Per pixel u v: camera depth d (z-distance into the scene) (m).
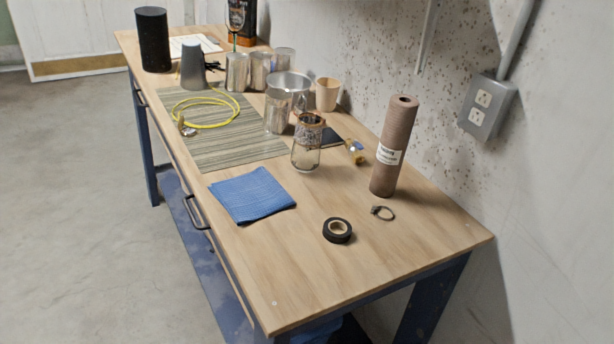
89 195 2.191
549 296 0.855
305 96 1.322
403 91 1.102
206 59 1.570
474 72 0.850
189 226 1.805
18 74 3.190
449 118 0.984
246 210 0.913
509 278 0.933
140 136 1.937
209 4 2.311
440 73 0.978
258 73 1.368
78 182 2.265
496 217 0.928
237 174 1.026
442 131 1.012
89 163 2.405
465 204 0.999
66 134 2.615
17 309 1.635
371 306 1.487
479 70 0.884
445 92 0.978
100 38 3.160
